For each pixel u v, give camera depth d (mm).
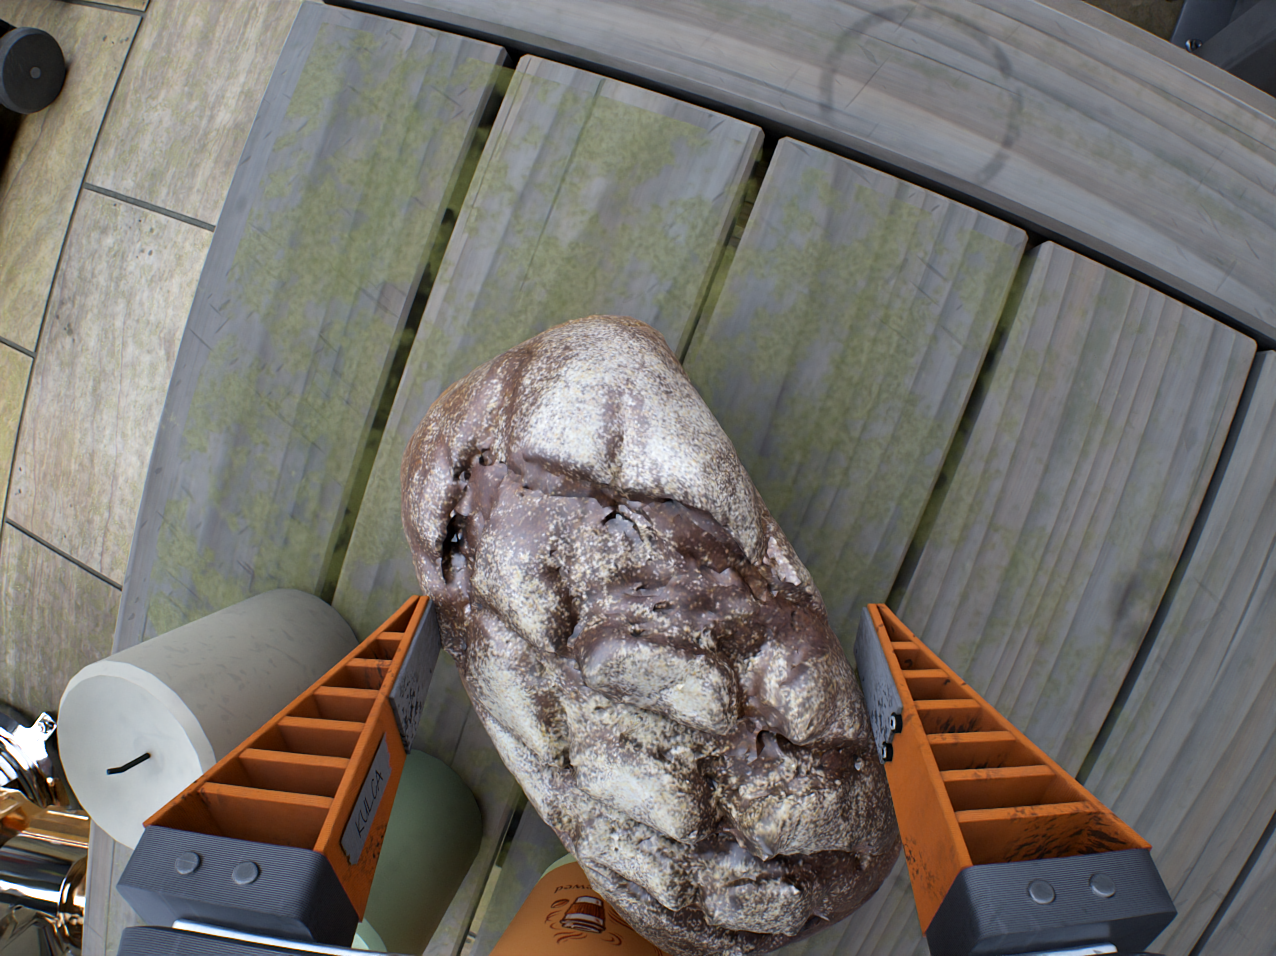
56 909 799
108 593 1103
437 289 254
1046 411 237
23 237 1067
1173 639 240
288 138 254
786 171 239
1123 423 235
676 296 245
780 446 248
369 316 257
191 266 1038
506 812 271
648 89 253
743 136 240
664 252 246
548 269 248
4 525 1124
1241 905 245
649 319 248
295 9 988
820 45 234
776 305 244
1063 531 240
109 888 296
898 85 232
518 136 247
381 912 188
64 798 1119
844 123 235
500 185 249
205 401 266
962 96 231
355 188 252
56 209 1056
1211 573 236
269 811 120
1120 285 231
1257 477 232
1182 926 248
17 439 1105
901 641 162
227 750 181
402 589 265
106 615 1108
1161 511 236
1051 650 244
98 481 1087
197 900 100
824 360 244
